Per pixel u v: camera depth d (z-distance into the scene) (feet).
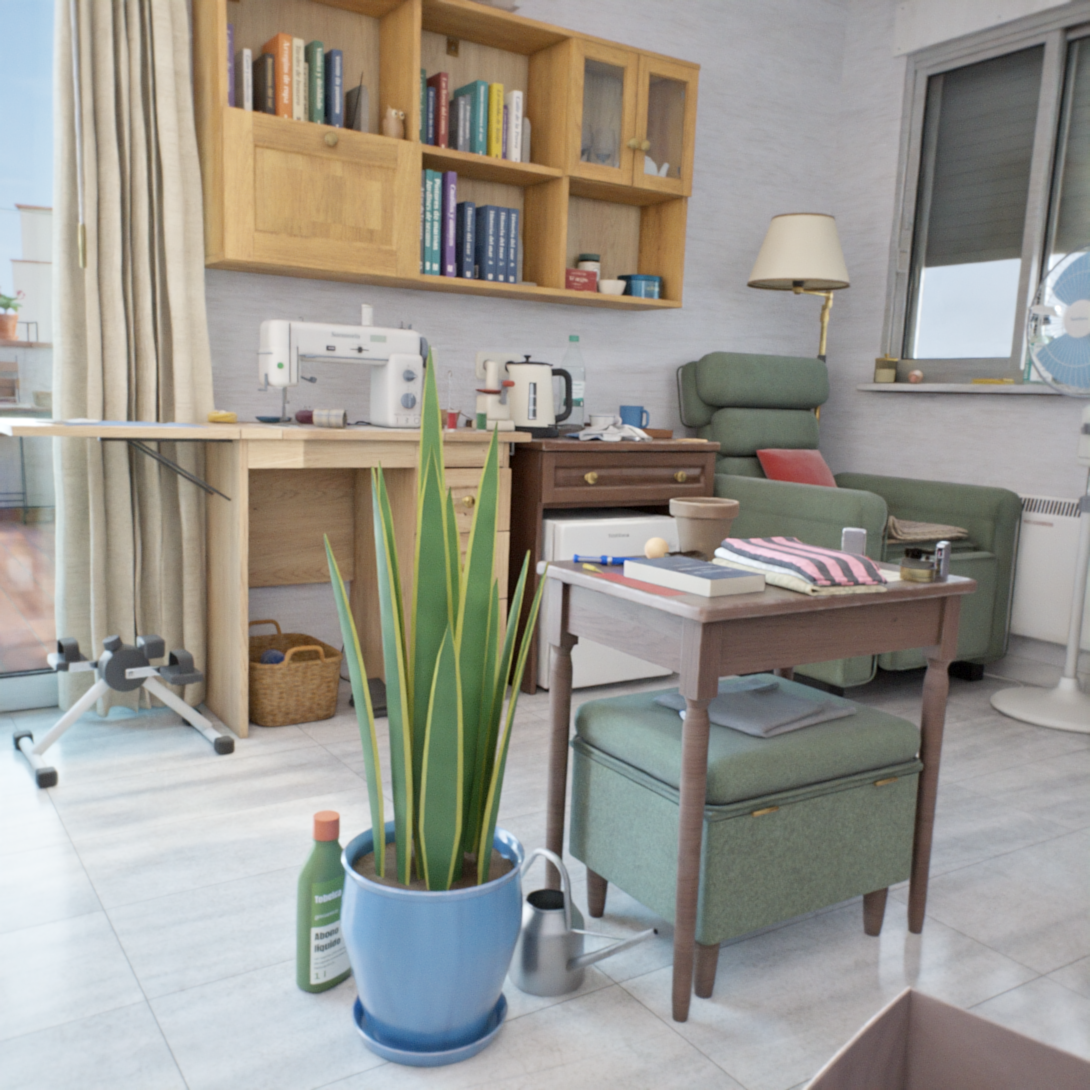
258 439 8.247
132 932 5.512
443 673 4.222
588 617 5.336
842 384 13.230
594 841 5.609
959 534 10.575
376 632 9.855
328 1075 4.433
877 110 12.627
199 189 8.672
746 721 5.252
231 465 8.364
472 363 10.804
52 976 5.098
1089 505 9.827
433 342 10.531
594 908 5.805
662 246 11.357
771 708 5.574
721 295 12.493
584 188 10.743
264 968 5.212
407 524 9.193
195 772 7.762
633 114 10.477
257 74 9.075
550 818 5.692
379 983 4.436
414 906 4.328
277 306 9.631
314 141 8.791
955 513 11.059
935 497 11.244
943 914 6.046
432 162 9.816
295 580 9.935
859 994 5.192
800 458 11.812
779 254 11.368
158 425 7.941
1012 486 11.374
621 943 4.730
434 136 9.801
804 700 5.830
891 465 12.666
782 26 12.418
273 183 8.659
